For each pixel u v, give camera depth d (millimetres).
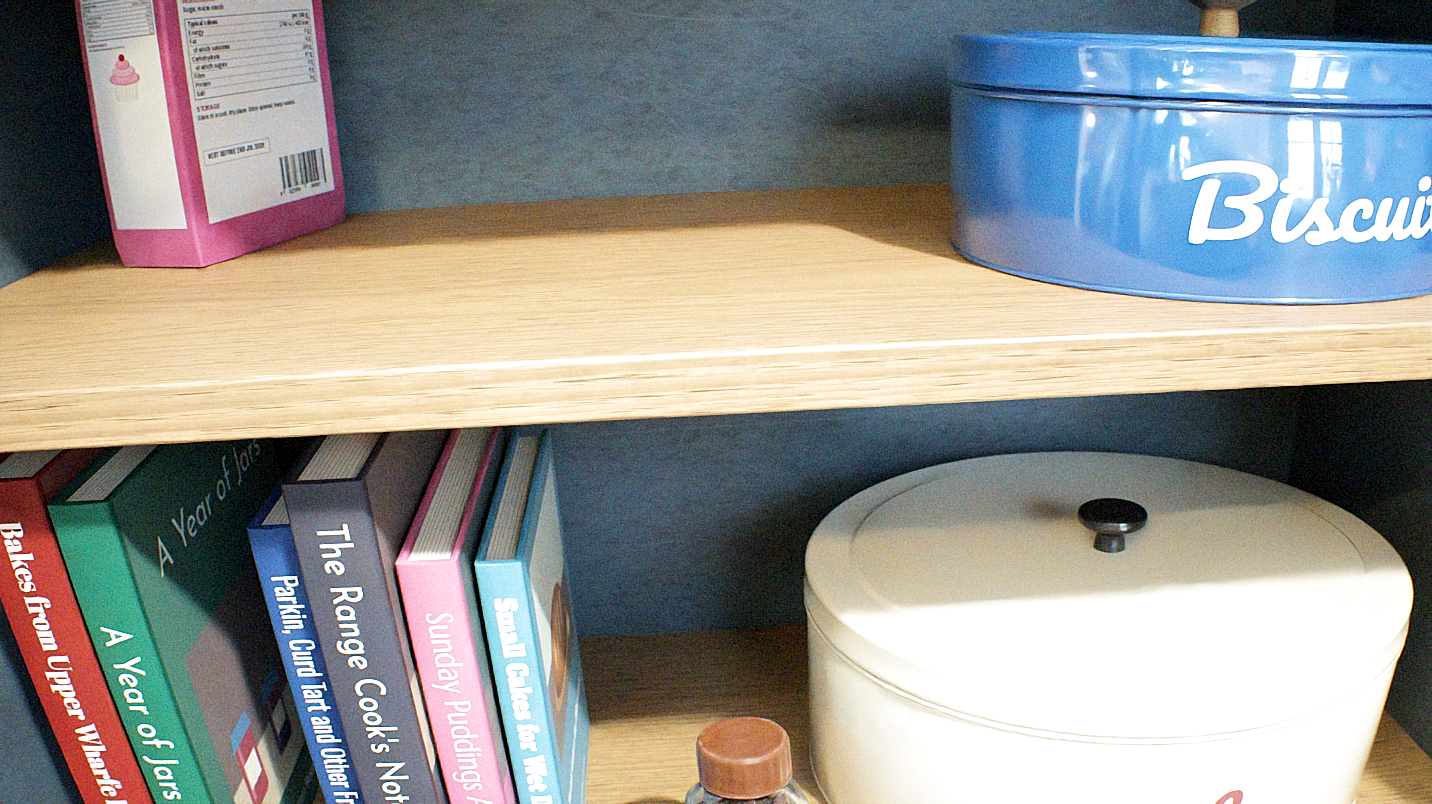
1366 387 613
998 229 421
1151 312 370
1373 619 476
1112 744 443
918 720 480
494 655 447
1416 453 570
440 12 573
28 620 406
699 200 593
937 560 545
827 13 585
